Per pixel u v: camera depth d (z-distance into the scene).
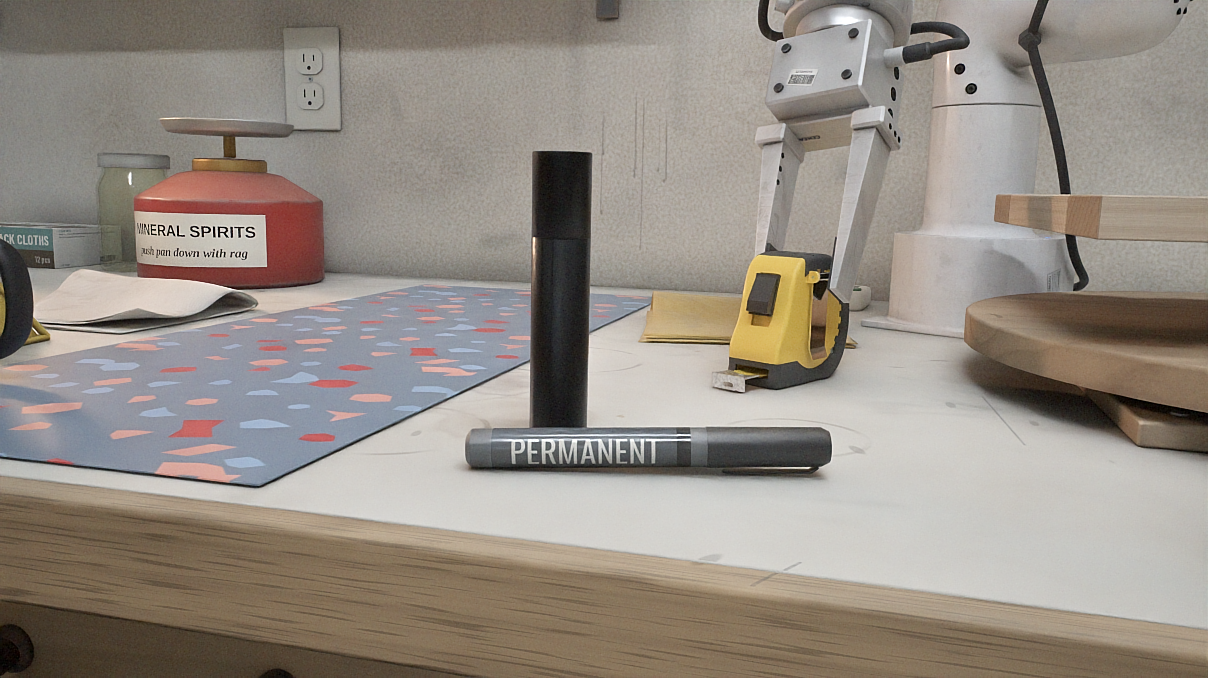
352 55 1.091
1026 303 0.620
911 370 0.588
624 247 1.036
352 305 0.820
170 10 1.147
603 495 0.335
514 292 0.950
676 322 0.737
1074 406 0.498
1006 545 0.297
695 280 1.020
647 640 0.269
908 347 0.677
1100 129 0.897
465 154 1.071
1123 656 0.236
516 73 1.042
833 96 0.557
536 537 0.294
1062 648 0.239
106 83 1.185
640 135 1.014
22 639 0.407
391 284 1.014
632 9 0.999
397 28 1.072
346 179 1.115
